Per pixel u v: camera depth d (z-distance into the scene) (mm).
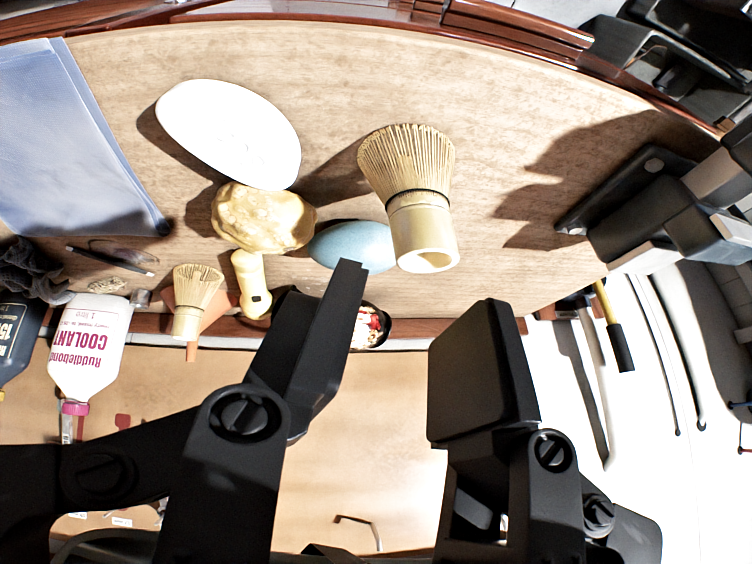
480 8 140
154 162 170
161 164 173
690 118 188
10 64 71
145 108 127
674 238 161
